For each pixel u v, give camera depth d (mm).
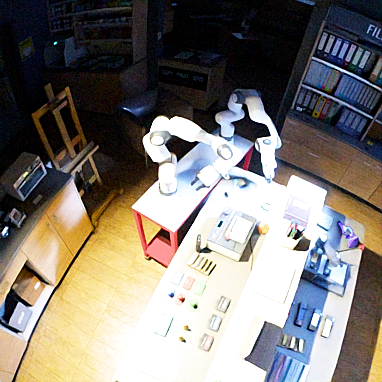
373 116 2495
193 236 1868
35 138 3143
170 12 2415
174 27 4210
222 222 1811
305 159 3249
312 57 2135
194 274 1770
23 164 1629
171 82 3266
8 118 3291
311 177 3522
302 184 1729
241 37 3870
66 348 2257
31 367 2106
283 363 1640
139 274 2650
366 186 3200
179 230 2531
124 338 2404
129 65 2720
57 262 2240
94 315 2425
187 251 1820
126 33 2333
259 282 1408
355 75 2129
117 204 2900
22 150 3024
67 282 2485
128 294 2560
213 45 4606
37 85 2779
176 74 3118
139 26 2279
